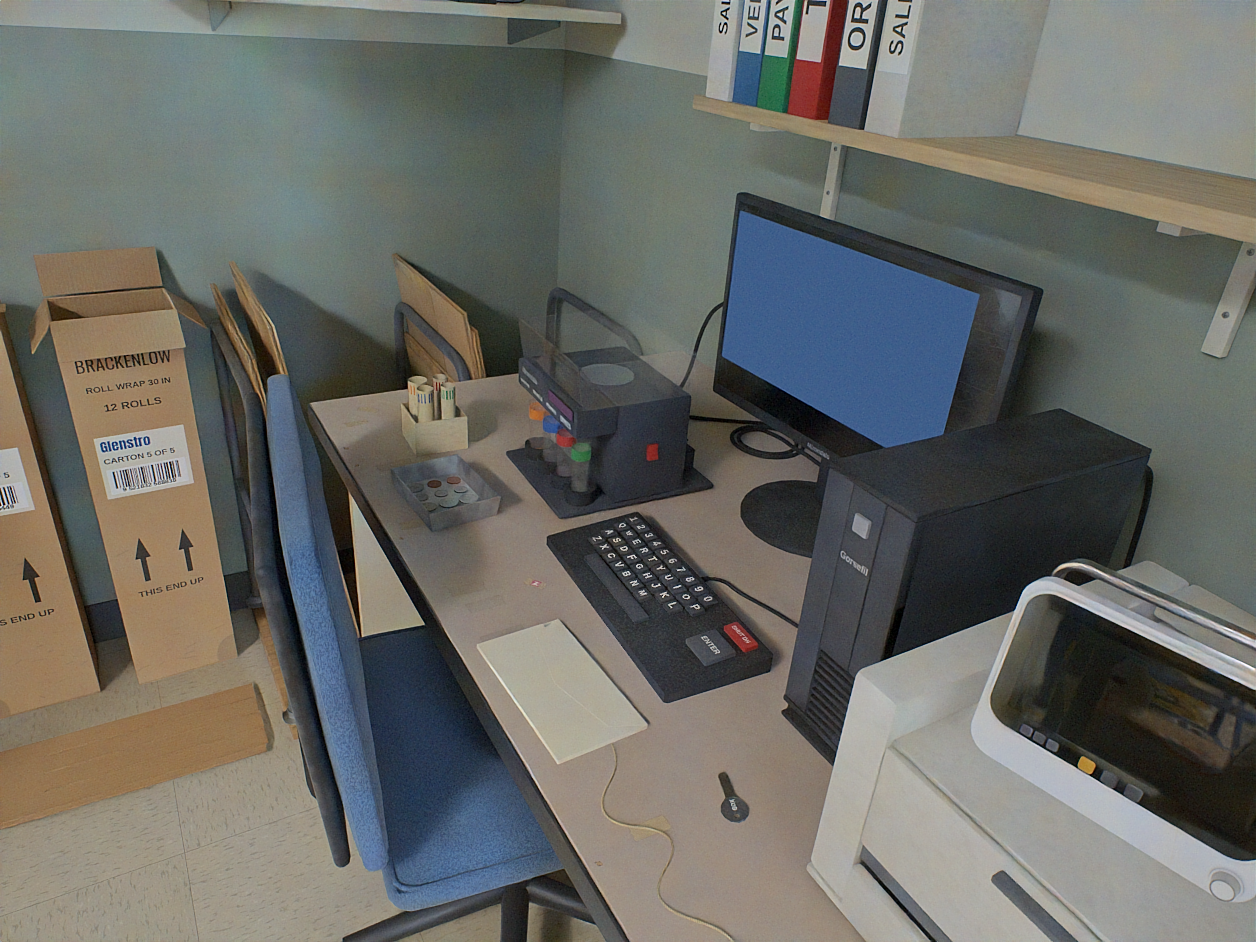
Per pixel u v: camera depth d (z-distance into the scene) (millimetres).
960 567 708
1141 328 932
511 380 1514
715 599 957
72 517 1815
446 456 1195
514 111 1897
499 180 1948
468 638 910
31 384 1672
